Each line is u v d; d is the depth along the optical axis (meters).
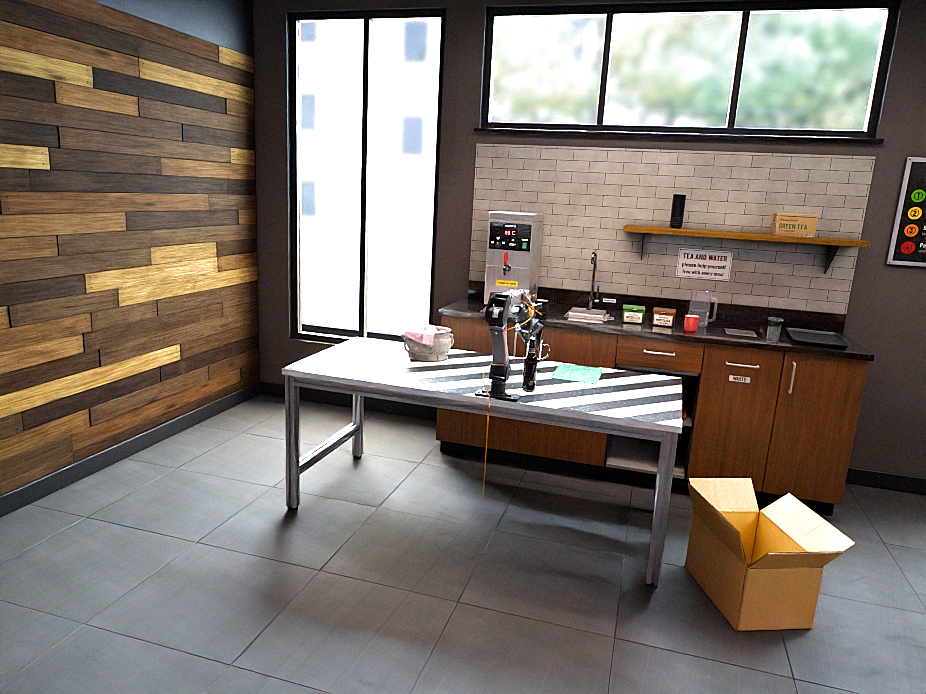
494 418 3.845
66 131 3.151
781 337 3.509
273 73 4.444
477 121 4.120
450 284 4.389
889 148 3.526
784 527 2.743
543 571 2.841
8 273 2.951
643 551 3.045
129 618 2.402
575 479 3.781
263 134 4.556
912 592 2.830
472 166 4.186
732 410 3.452
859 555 3.111
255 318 4.832
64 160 3.159
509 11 3.976
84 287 3.359
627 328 3.532
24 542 2.852
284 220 4.644
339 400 4.800
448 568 2.826
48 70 3.030
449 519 3.248
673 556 3.016
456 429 3.930
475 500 3.461
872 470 3.875
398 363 3.271
